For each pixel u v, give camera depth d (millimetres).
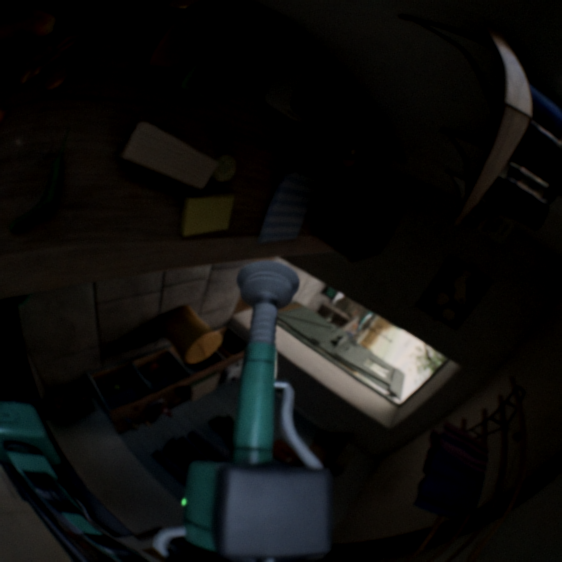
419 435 1718
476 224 888
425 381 2007
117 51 159
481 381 1411
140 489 1117
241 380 117
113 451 1302
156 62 208
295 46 333
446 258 1458
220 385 2336
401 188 1527
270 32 282
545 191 263
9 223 212
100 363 1567
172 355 2019
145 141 290
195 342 1717
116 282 1362
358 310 5568
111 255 405
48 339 1109
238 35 267
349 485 1678
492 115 140
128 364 1741
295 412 2331
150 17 106
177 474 1229
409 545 397
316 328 3165
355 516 1214
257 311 151
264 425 97
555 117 73
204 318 2328
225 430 1742
